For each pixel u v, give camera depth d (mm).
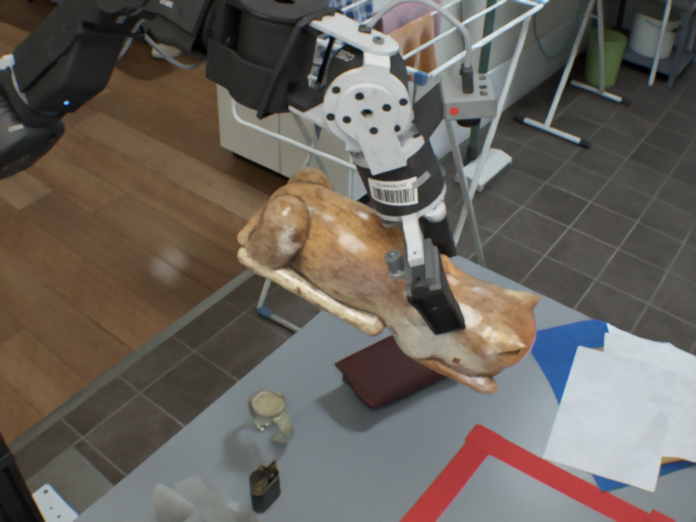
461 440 913
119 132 2952
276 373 990
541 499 845
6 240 2381
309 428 921
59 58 586
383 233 602
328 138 2394
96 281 2242
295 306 2197
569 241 2493
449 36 2541
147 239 2415
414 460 888
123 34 603
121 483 838
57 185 2644
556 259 2414
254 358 2028
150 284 2244
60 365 1964
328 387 975
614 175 2839
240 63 513
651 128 3171
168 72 3396
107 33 589
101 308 2150
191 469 862
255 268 626
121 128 2978
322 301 623
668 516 821
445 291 521
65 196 2590
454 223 2546
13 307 2132
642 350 1026
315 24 484
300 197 605
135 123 3011
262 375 986
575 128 3120
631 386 976
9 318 2094
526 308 613
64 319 2106
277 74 500
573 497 846
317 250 601
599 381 988
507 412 950
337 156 2410
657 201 2712
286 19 483
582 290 2298
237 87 526
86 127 2981
